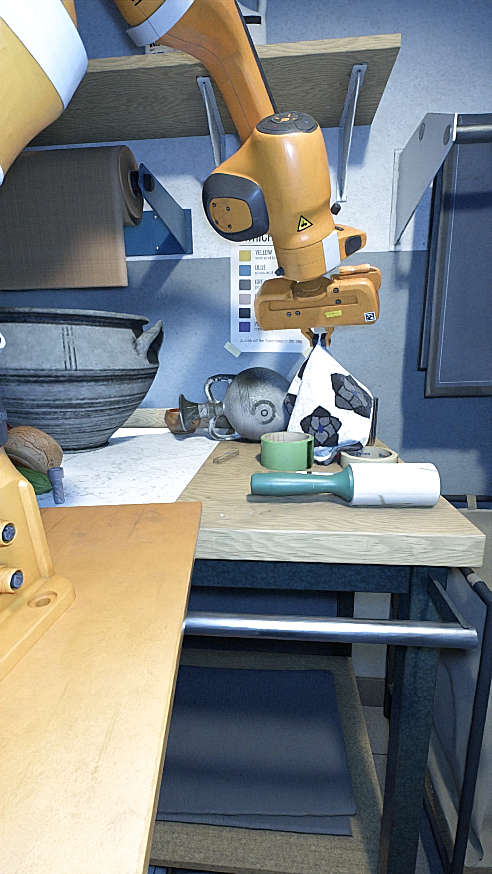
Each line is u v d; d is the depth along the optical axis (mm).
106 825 131
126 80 688
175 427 889
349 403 641
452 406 952
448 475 991
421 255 883
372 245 887
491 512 954
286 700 904
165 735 166
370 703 1155
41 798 139
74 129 833
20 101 186
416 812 511
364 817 683
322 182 456
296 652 1148
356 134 841
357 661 1137
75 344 610
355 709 890
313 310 601
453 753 771
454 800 798
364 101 754
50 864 121
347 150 781
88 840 127
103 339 639
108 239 626
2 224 635
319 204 469
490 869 696
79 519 379
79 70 203
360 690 1147
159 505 411
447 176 694
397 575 446
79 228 626
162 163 886
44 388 605
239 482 560
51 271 645
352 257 896
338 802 693
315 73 677
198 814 685
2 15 159
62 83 196
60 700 179
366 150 846
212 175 493
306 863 623
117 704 177
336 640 354
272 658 1043
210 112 743
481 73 798
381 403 965
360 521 424
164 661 201
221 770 753
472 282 730
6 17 160
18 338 590
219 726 843
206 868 627
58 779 146
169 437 871
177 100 743
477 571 997
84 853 124
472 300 737
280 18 806
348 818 677
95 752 155
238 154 469
